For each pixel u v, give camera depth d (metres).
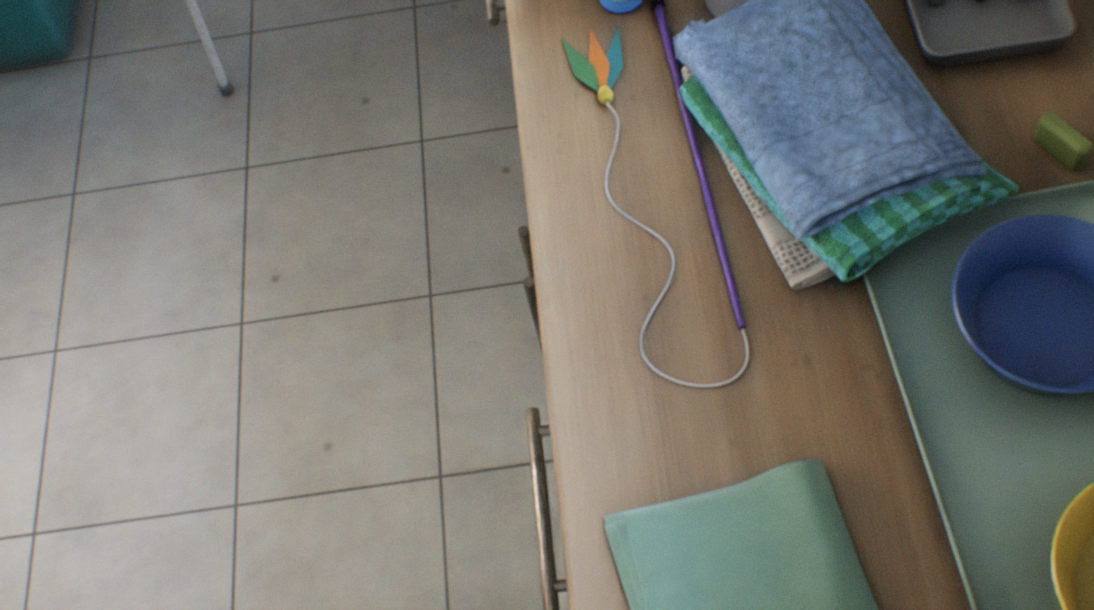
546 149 0.970
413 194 2.017
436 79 2.131
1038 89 0.947
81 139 2.151
